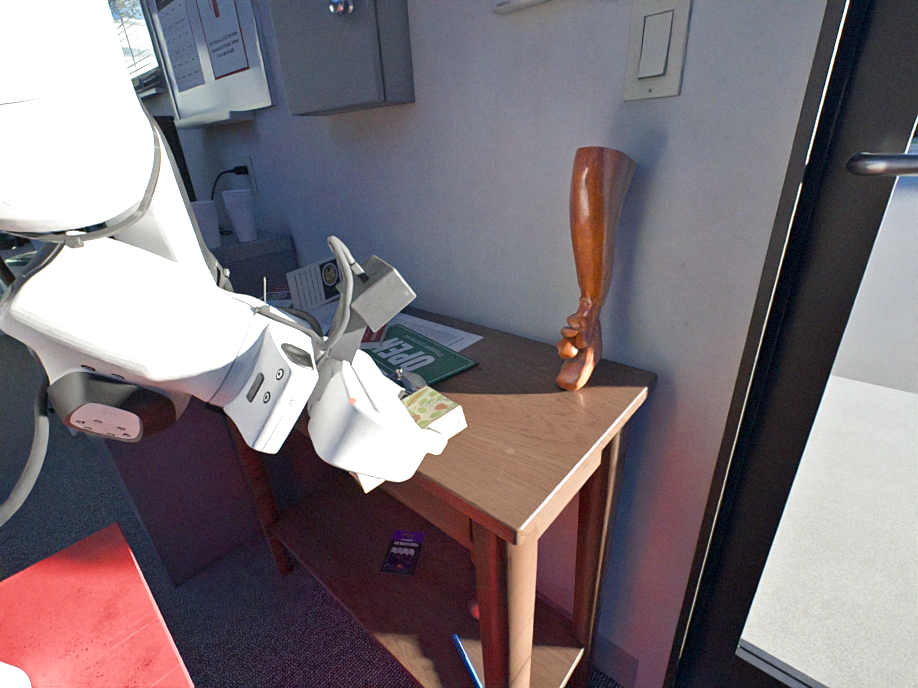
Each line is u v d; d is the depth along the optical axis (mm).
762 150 506
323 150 1054
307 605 1197
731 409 622
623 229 642
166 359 292
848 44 459
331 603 1198
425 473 480
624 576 877
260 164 1276
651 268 635
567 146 656
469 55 711
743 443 670
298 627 1143
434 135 815
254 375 311
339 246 338
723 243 564
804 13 446
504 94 694
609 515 722
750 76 490
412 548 1105
